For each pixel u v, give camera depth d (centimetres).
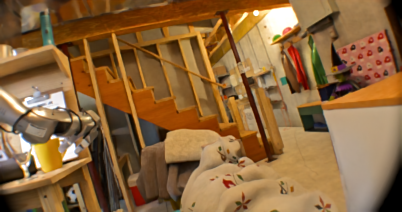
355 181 56.9
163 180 133.8
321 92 160.2
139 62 334.1
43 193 44.1
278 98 399.4
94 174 196.8
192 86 336.9
